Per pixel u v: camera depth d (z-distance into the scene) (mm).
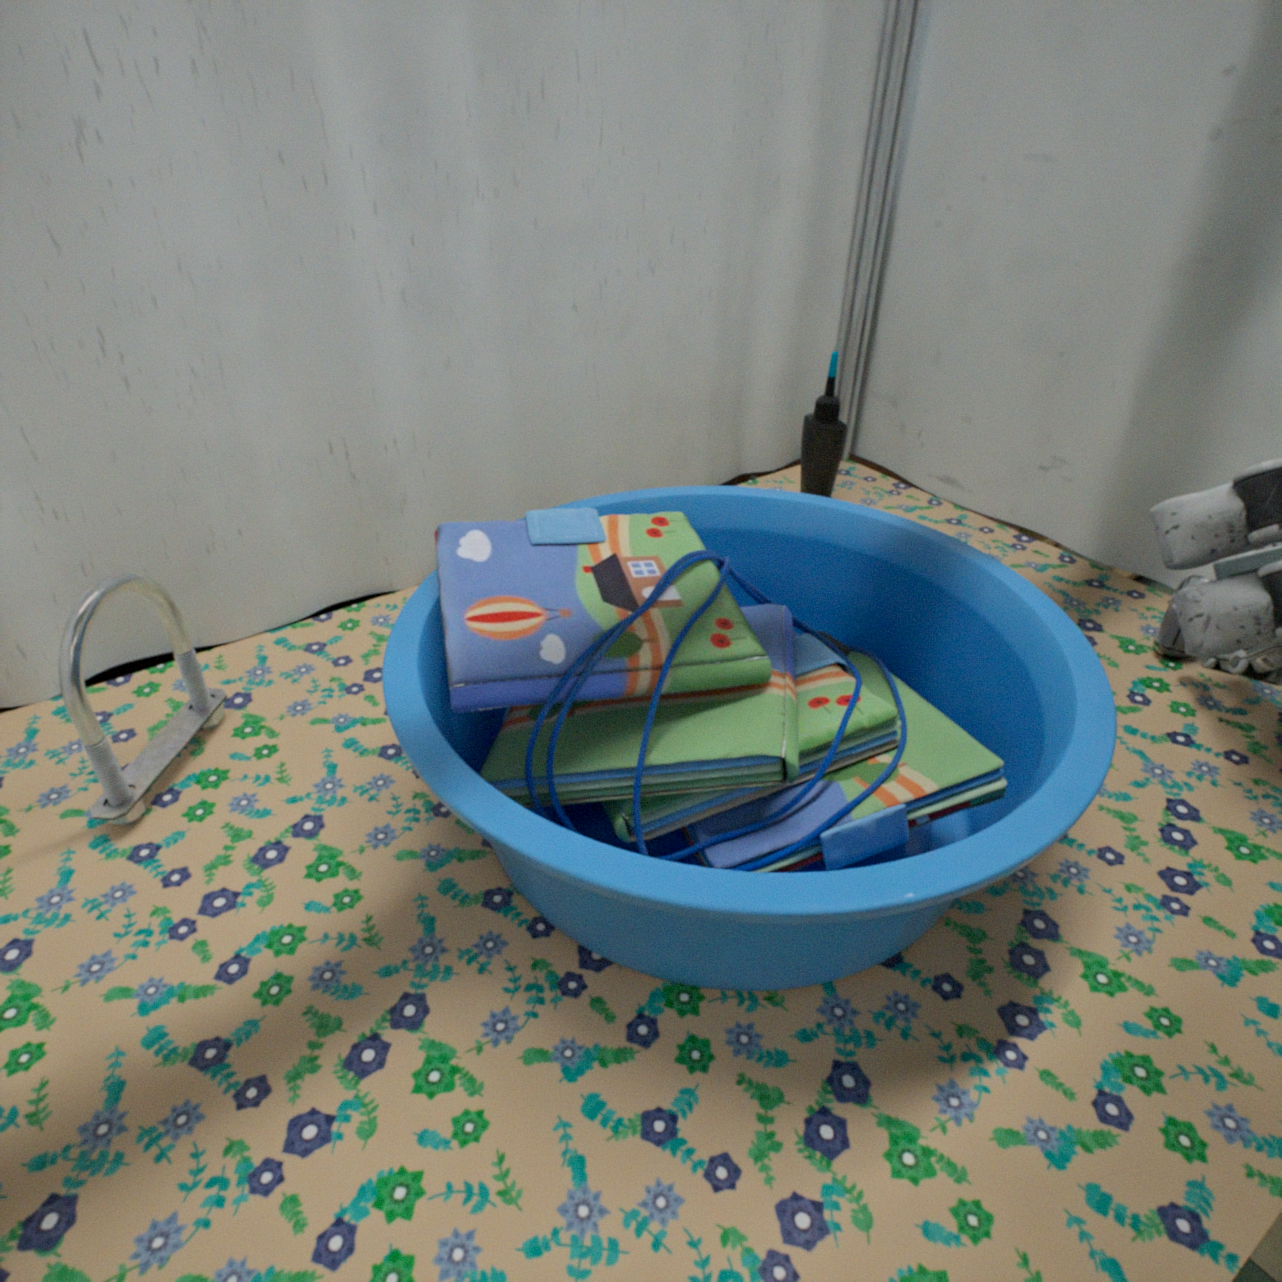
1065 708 409
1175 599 253
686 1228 323
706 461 835
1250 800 509
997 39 679
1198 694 591
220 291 528
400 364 615
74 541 555
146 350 516
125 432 535
